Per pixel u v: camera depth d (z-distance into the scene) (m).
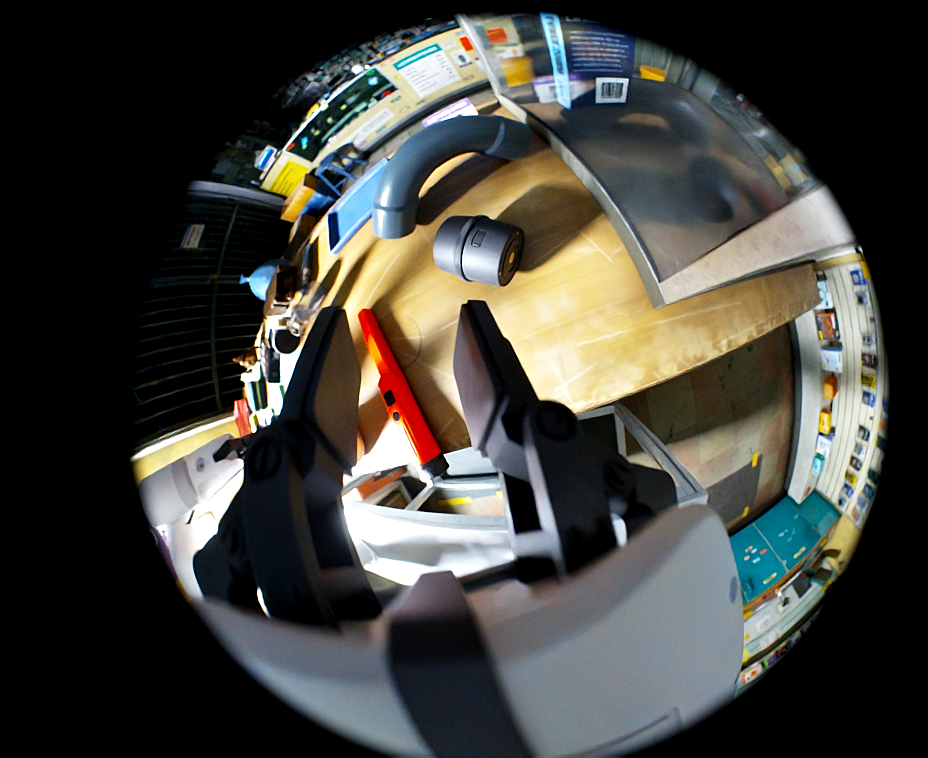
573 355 0.203
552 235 0.182
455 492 1.424
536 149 0.155
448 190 0.191
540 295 0.199
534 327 0.207
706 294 0.153
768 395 0.757
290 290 0.272
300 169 0.643
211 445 0.093
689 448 0.993
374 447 0.295
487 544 0.385
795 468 0.608
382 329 0.249
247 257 0.982
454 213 0.197
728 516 0.958
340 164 0.931
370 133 0.758
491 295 0.210
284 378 0.353
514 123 0.108
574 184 0.160
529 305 0.203
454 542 0.407
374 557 0.535
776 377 0.711
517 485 0.055
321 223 0.248
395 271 0.229
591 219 0.168
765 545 0.548
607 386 0.201
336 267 0.252
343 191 1.169
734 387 0.847
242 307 1.506
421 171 0.127
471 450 1.315
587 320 0.193
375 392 0.271
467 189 0.187
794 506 0.518
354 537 0.536
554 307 0.198
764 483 0.826
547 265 0.191
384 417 0.276
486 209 0.189
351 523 0.529
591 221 0.169
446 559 0.433
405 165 0.114
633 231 0.138
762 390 0.772
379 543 0.506
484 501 1.386
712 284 0.079
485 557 0.397
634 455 1.088
